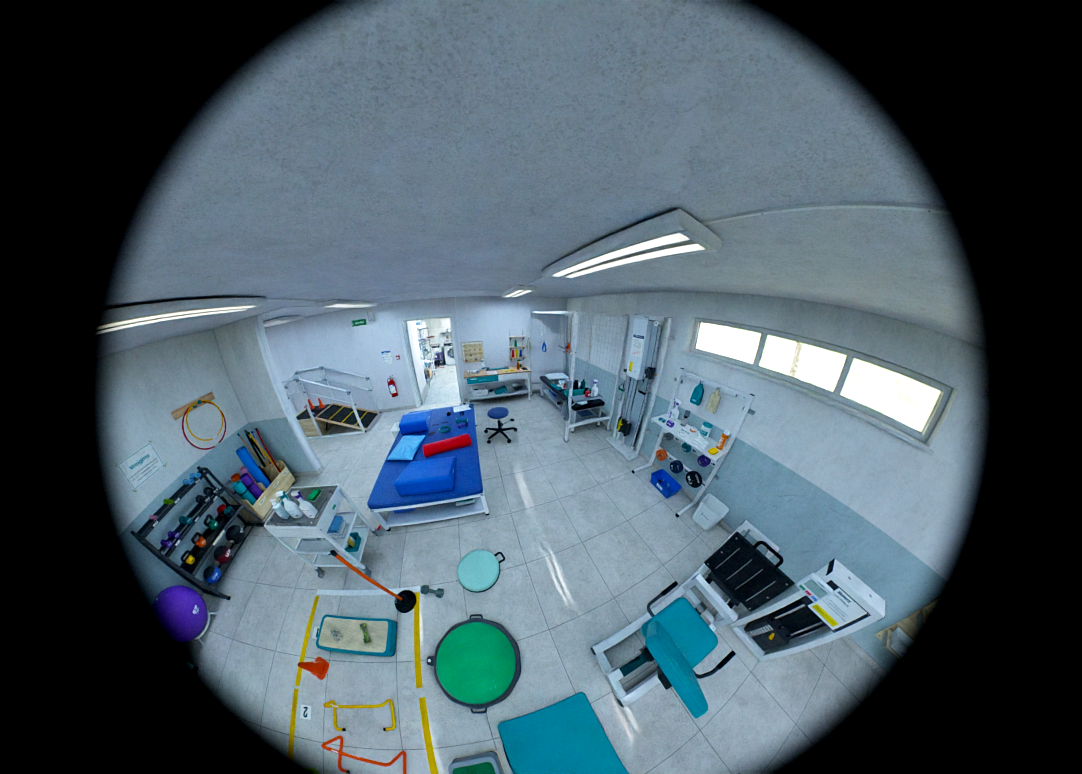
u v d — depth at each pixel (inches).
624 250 30.71
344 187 9.82
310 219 11.82
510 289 106.03
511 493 87.78
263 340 47.04
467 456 84.23
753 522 48.79
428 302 136.80
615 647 30.73
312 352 110.24
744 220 14.07
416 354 169.33
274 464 56.56
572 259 41.01
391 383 143.12
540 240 34.31
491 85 4.47
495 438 129.09
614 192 16.47
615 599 44.27
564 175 14.34
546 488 91.34
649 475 96.85
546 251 41.49
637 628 33.26
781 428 42.90
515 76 4.00
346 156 6.54
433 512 69.10
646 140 8.20
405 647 26.08
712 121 4.56
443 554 56.96
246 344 41.12
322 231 15.36
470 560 54.75
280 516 27.11
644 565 53.81
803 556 27.69
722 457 63.08
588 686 21.74
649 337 92.14
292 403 111.40
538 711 16.04
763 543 27.96
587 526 71.62
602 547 62.51
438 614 37.57
